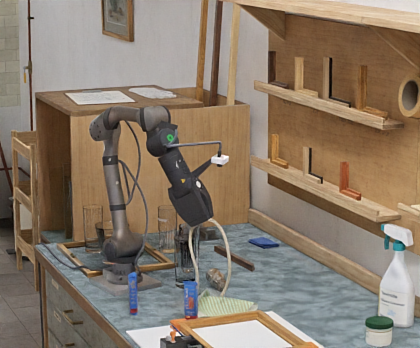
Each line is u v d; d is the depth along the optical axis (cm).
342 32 343.8
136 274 341.3
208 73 448.7
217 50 429.3
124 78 545.5
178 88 449.5
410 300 302.5
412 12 308.3
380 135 328.7
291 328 303.8
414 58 303.8
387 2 321.7
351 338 297.6
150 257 371.1
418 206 302.9
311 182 353.4
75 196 391.0
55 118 433.0
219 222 413.6
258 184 414.3
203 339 290.3
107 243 336.8
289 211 392.6
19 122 754.6
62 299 360.8
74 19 617.3
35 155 595.4
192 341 289.0
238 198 414.6
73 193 390.5
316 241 375.8
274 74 383.2
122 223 338.0
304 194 377.0
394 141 321.9
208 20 444.1
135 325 308.1
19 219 643.0
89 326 334.1
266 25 376.7
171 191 320.8
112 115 331.3
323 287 339.9
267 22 376.6
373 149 333.1
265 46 398.8
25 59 729.9
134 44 528.0
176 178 318.6
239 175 412.9
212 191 410.1
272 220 397.0
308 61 366.1
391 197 326.0
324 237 370.3
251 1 358.2
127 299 329.5
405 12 307.9
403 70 314.0
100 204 395.0
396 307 303.8
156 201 402.7
